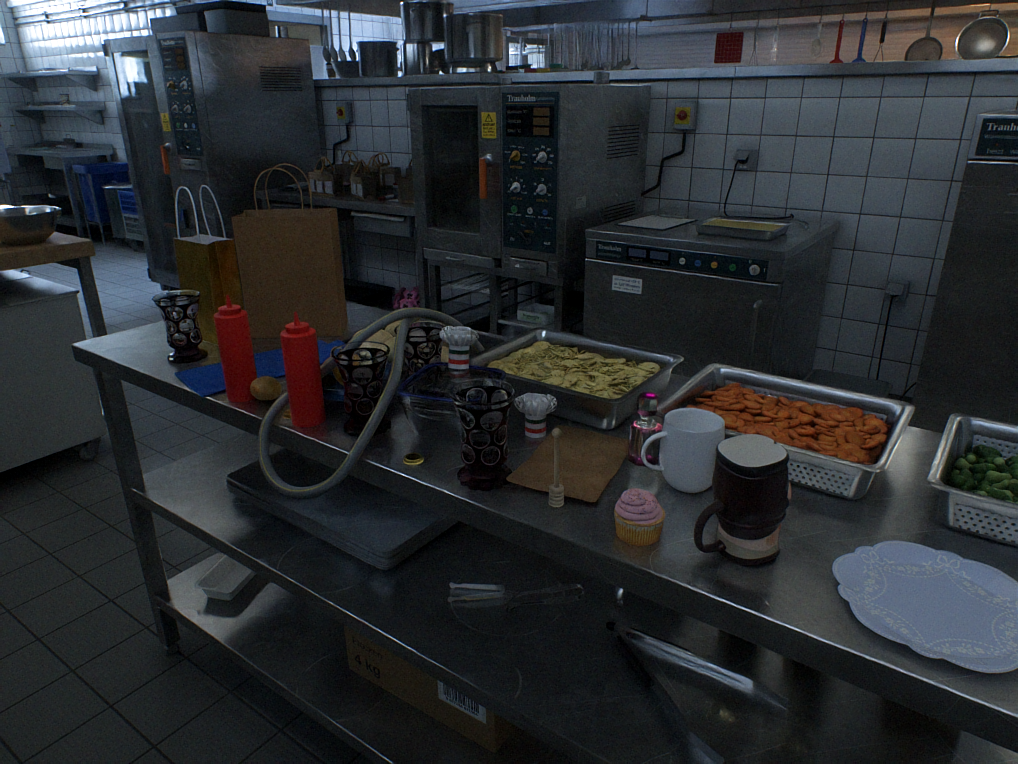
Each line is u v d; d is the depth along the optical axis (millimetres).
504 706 1089
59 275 6047
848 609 745
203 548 2352
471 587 1338
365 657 1526
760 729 1038
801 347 2964
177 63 3942
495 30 3734
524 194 2932
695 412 983
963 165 2725
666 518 908
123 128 4479
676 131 3337
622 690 1108
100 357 1504
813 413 1110
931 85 2707
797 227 2870
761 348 2587
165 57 3990
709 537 868
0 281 2841
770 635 738
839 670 703
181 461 1821
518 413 1212
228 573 1900
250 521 1560
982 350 2174
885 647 693
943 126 2724
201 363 1454
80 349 1552
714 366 1233
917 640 701
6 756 1611
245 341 1235
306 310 1588
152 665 1867
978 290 2132
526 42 9611
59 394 2743
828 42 8913
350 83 4386
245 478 1664
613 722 1052
